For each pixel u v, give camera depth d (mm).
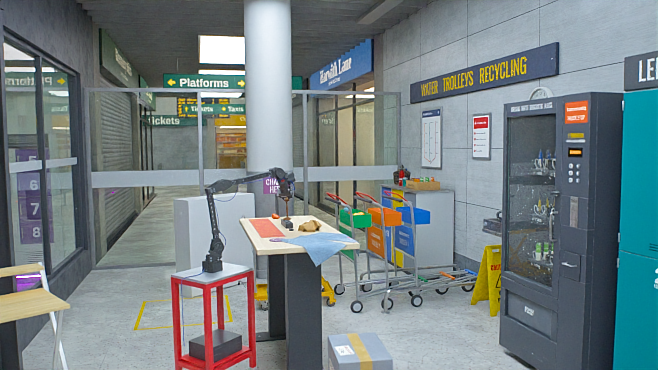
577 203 2880
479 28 5135
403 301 4960
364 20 6661
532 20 4310
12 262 3257
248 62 5761
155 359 3632
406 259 5953
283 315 4030
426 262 5708
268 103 5707
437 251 5733
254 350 3287
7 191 3214
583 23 3730
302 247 2958
